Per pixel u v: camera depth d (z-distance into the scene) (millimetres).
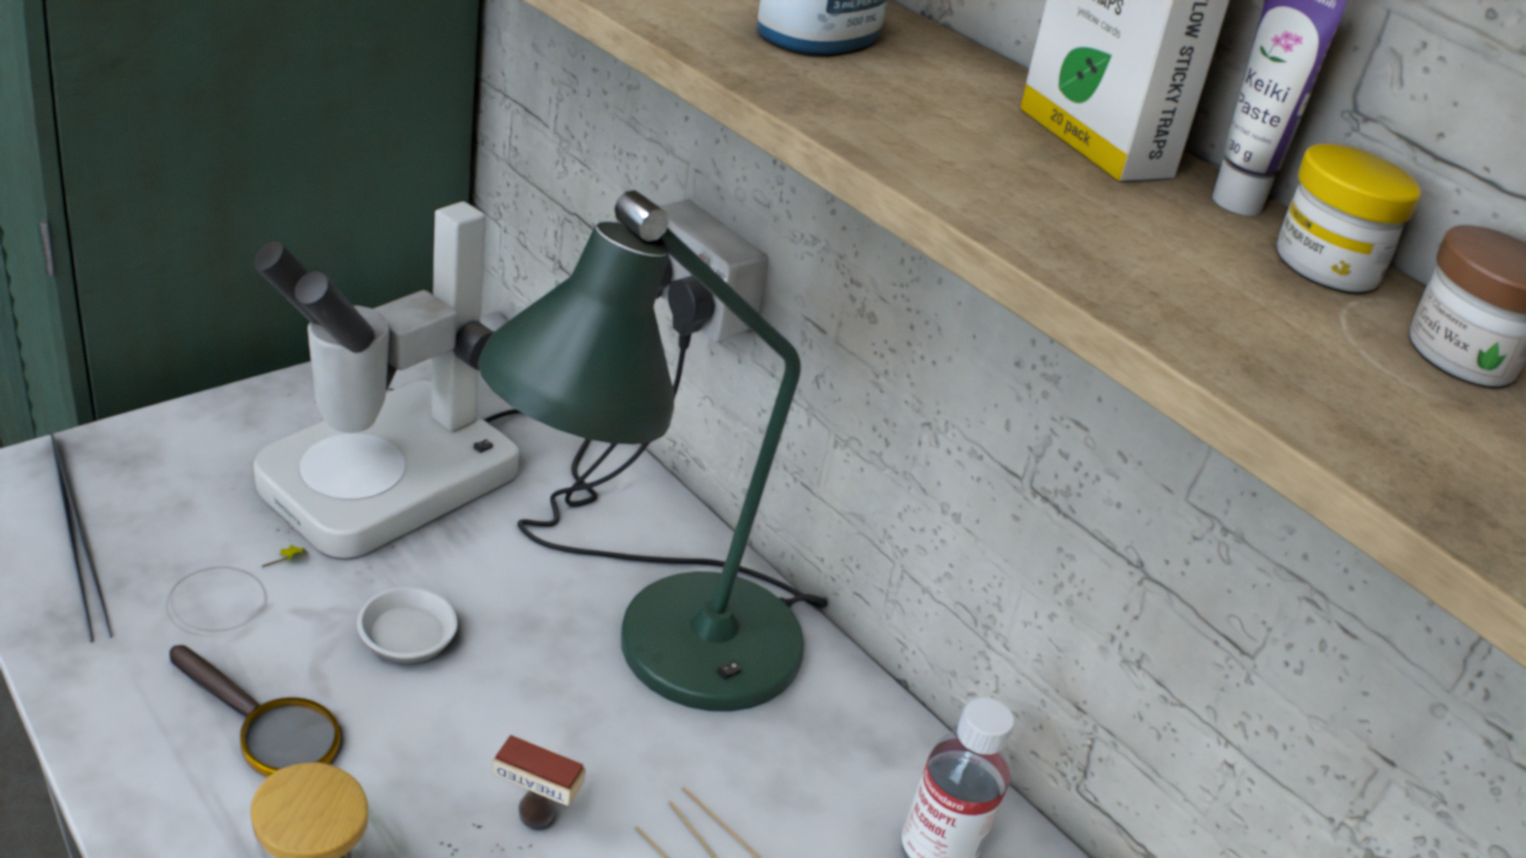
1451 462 534
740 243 1119
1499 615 468
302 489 1162
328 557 1144
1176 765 907
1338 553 765
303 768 843
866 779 1031
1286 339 599
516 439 1317
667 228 837
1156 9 667
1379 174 637
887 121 735
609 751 1019
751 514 1055
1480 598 473
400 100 1348
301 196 1334
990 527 992
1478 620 476
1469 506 509
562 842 943
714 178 1137
